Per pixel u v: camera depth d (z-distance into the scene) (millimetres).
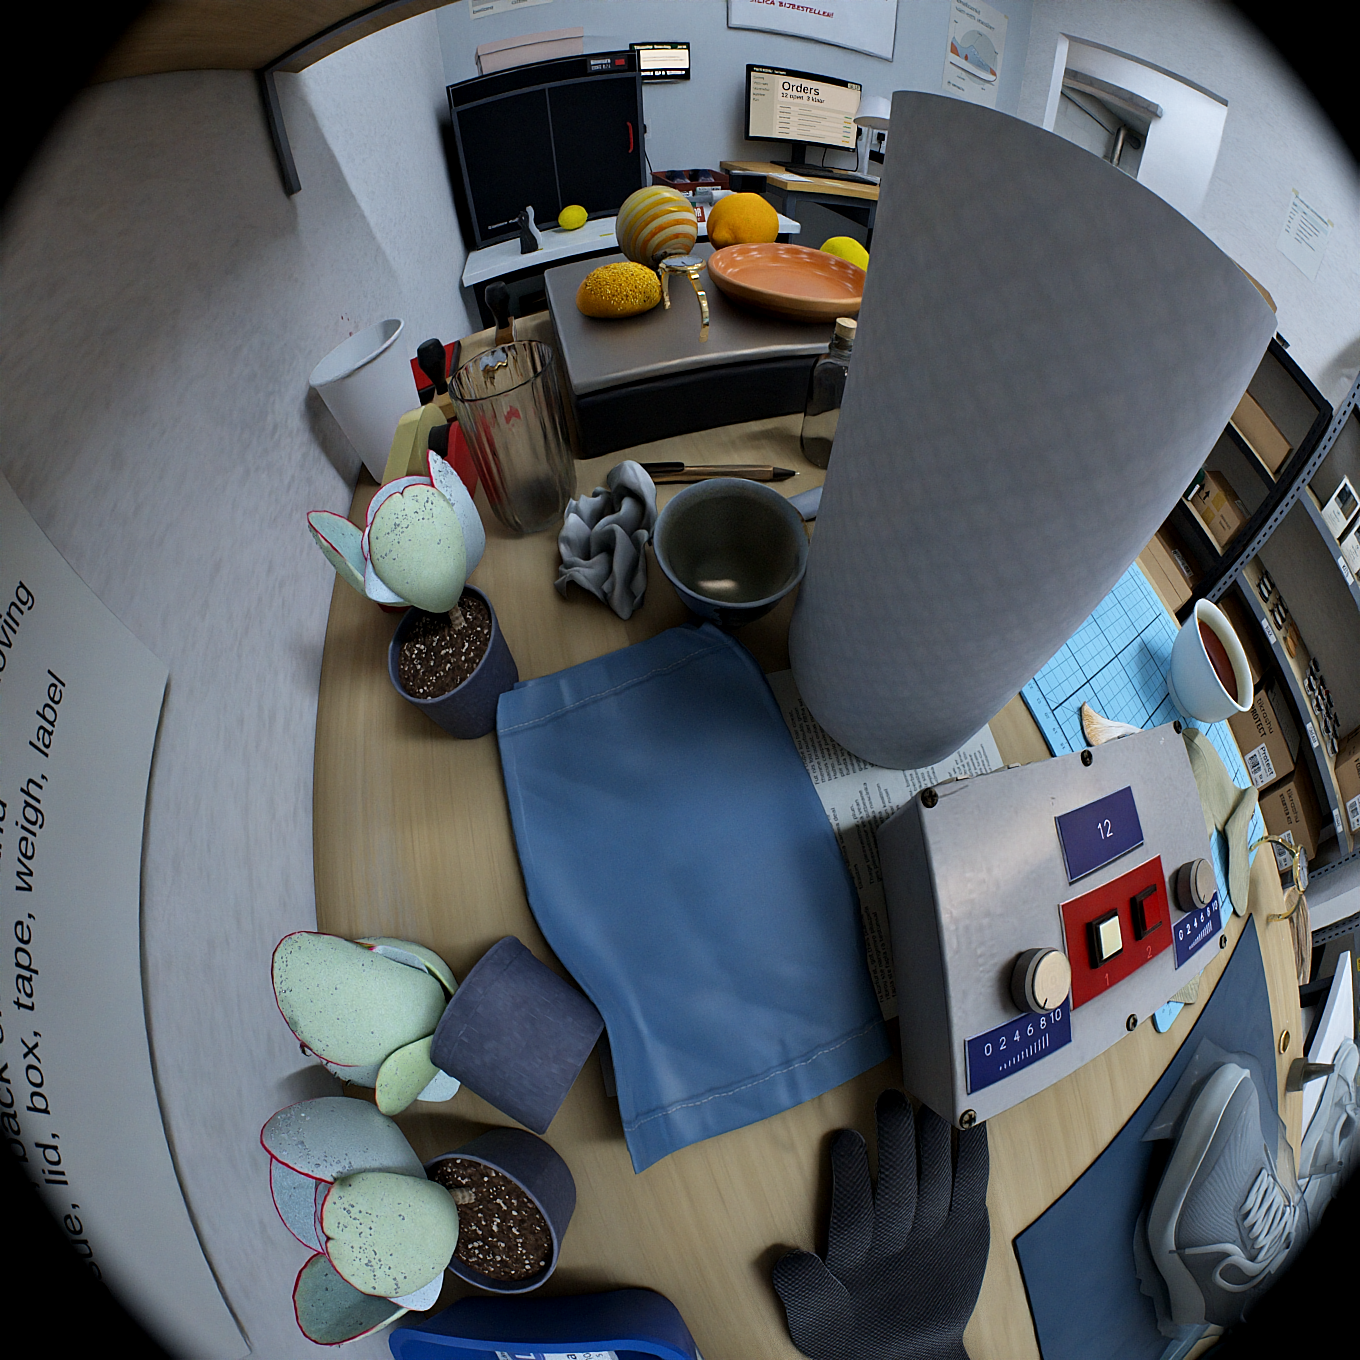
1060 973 107
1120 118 1526
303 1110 83
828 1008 169
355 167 300
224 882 128
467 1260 84
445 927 188
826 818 207
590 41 820
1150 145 785
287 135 150
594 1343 63
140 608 103
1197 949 104
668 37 866
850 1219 113
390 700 244
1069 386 67
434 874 200
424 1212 71
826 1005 169
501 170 868
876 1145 139
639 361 295
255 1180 61
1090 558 94
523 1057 120
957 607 128
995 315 70
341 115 229
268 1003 126
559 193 989
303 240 226
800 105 1096
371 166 347
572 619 267
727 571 263
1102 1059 136
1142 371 53
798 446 340
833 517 164
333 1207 53
